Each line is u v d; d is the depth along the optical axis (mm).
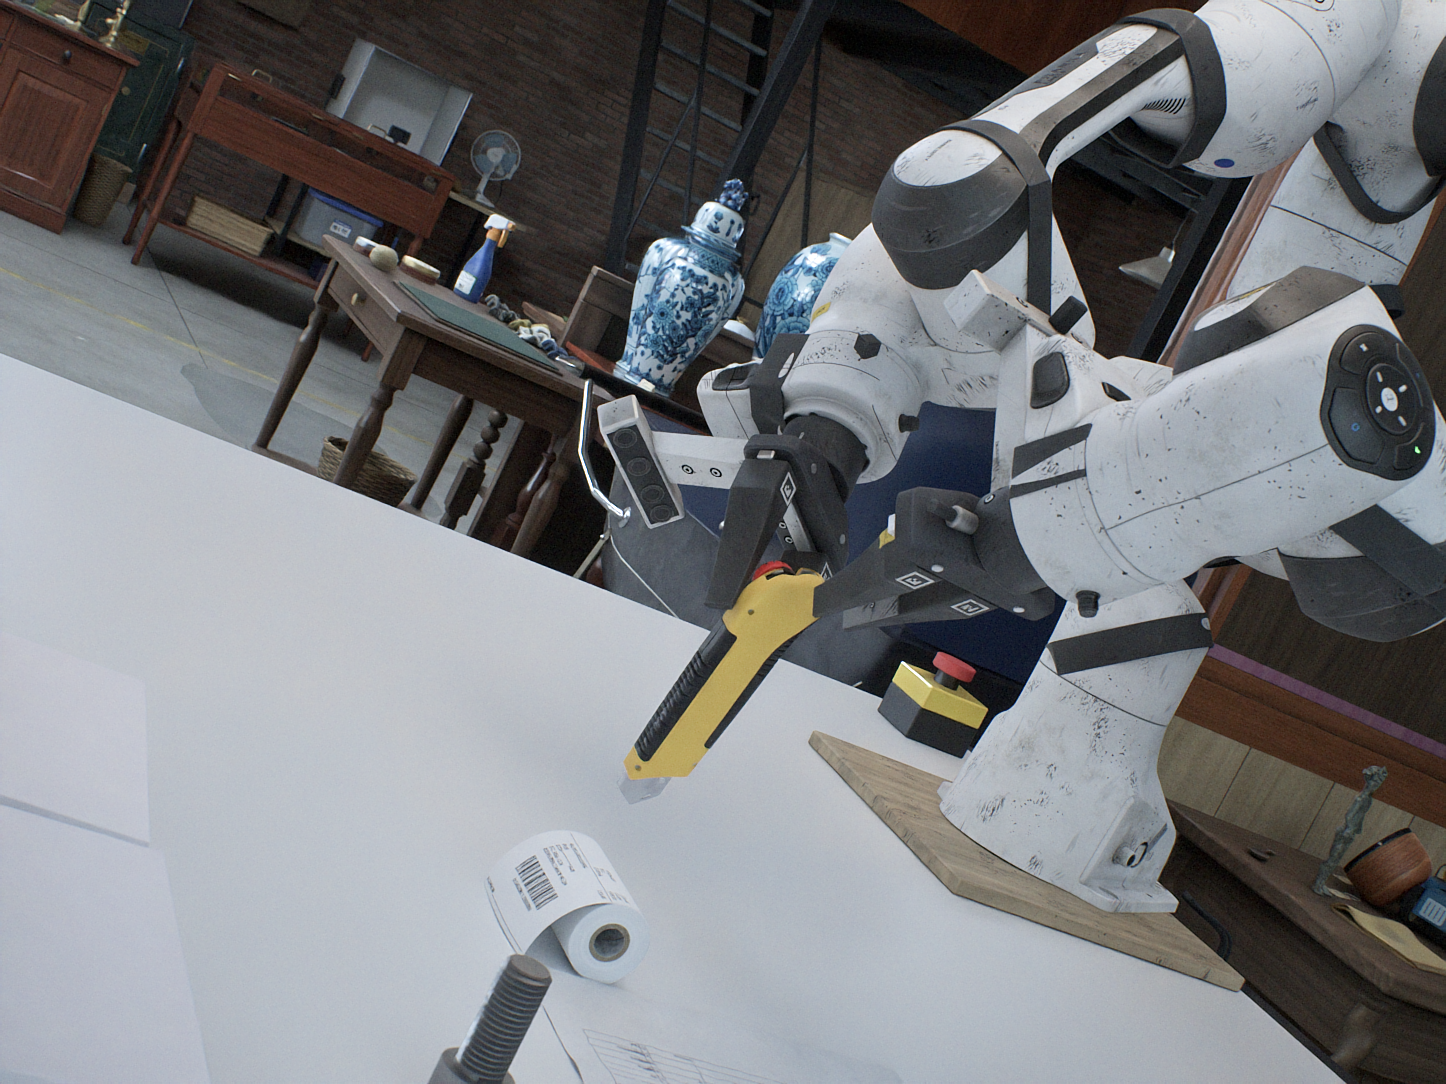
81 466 1409
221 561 1343
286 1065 733
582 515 5207
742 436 1264
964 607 1038
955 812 1557
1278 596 2777
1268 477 856
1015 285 1170
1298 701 2843
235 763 999
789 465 1150
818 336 1230
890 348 1223
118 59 8027
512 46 11087
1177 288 8060
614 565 3029
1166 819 1592
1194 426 876
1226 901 2621
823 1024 1037
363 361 8774
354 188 8533
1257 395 857
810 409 1205
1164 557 914
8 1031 587
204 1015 740
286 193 10906
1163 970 1482
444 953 896
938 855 1439
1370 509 931
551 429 4342
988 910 1411
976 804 1546
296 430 6532
